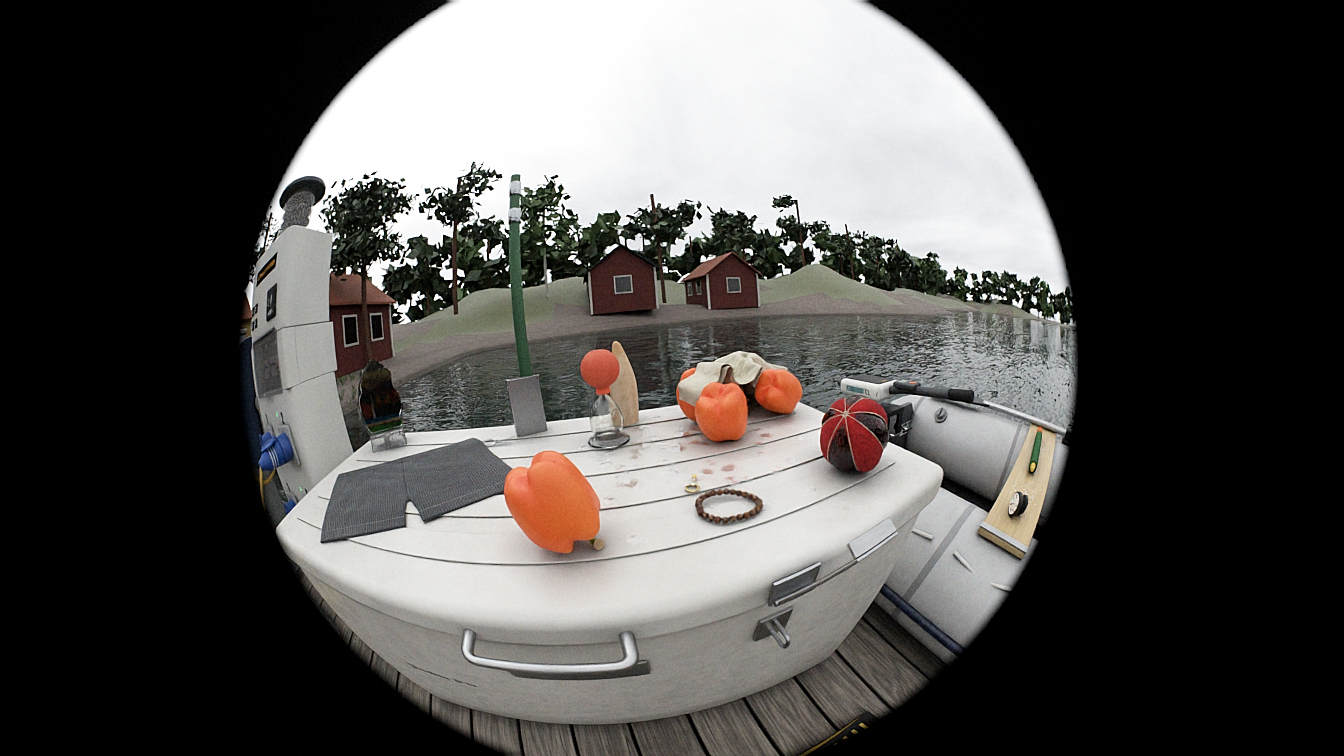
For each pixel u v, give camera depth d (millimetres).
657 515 320
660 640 213
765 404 553
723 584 212
